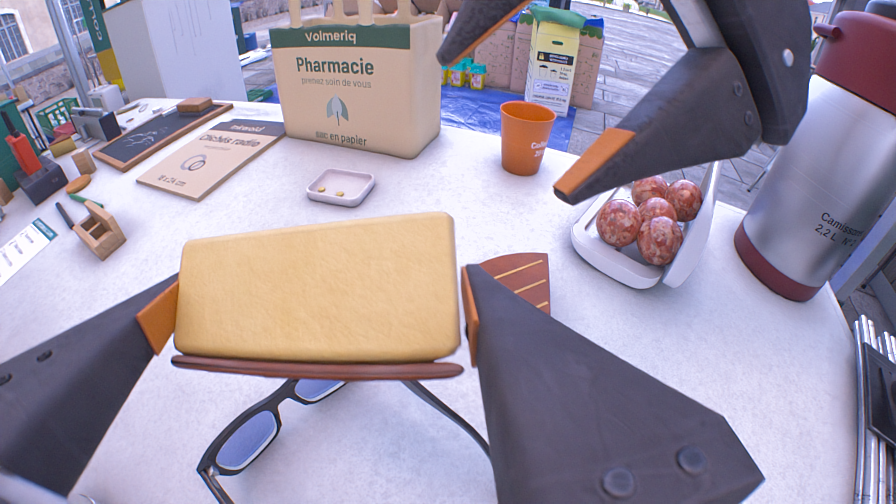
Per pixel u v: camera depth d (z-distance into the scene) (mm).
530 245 376
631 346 282
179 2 923
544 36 2190
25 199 456
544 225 402
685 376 255
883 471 135
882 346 236
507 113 469
